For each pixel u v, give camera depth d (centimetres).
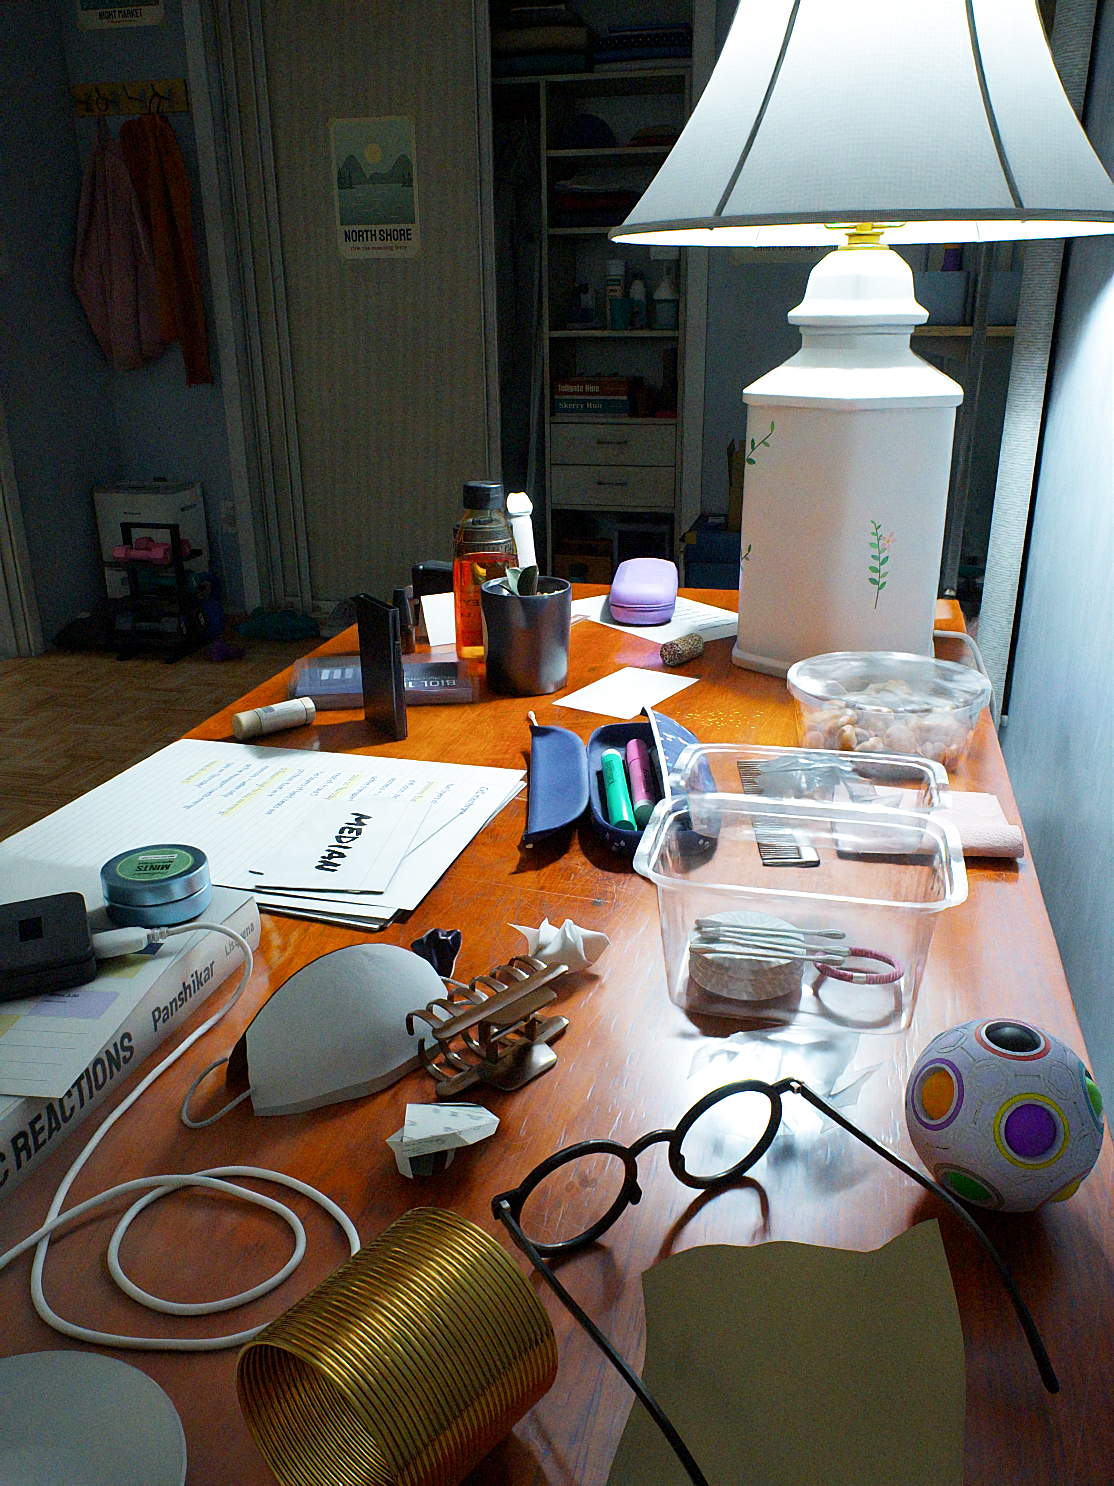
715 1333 36.5
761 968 57.1
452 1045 55.2
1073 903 106.6
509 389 457.4
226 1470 35.3
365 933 65.0
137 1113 50.9
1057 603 126.2
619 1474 34.5
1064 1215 44.7
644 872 71.5
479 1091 52.0
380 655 92.2
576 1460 35.5
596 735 89.6
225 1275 42.4
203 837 75.6
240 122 380.1
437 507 406.1
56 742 309.7
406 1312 32.6
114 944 55.4
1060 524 128.1
